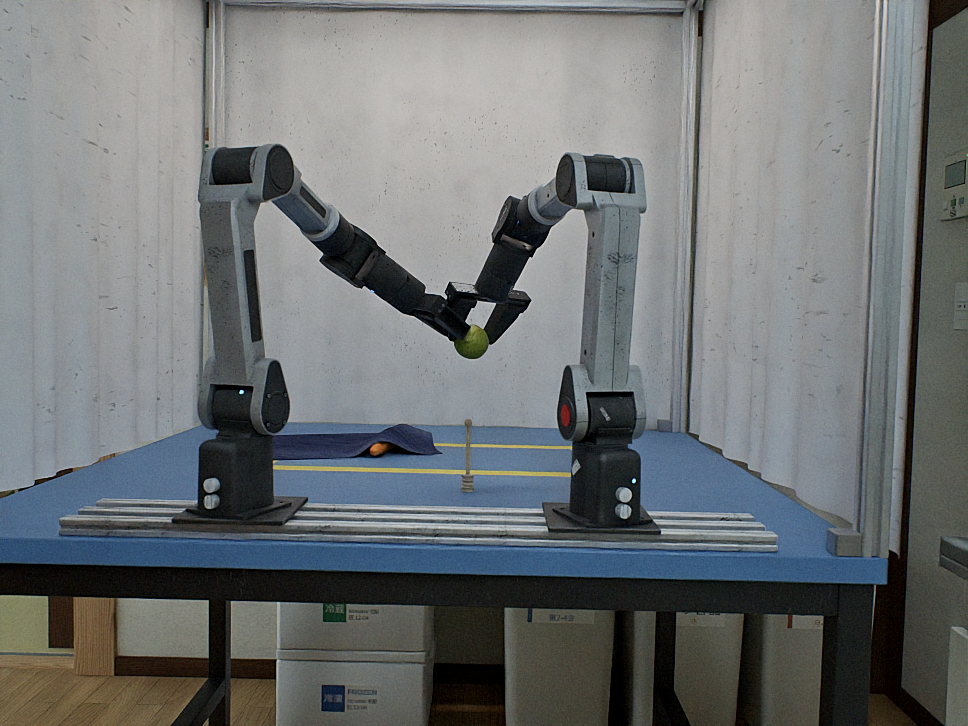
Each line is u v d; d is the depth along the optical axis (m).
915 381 2.341
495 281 1.274
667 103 1.972
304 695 2.137
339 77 1.982
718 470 1.478
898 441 0.968
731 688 2.122
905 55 0.913
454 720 2.258
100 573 0.968
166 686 2.427
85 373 1.394
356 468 1.426
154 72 1.659
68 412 1.371
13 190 1.191
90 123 1.399
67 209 1.352
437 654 2.486
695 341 1.948
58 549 0.957
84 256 1.385
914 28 0.947
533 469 1.451
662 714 1.907
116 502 1.056
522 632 2.113
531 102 1.973
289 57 1.971
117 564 0.956
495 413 2.021
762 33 1.512
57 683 2.432
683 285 1.954
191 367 1.891
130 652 2.493
